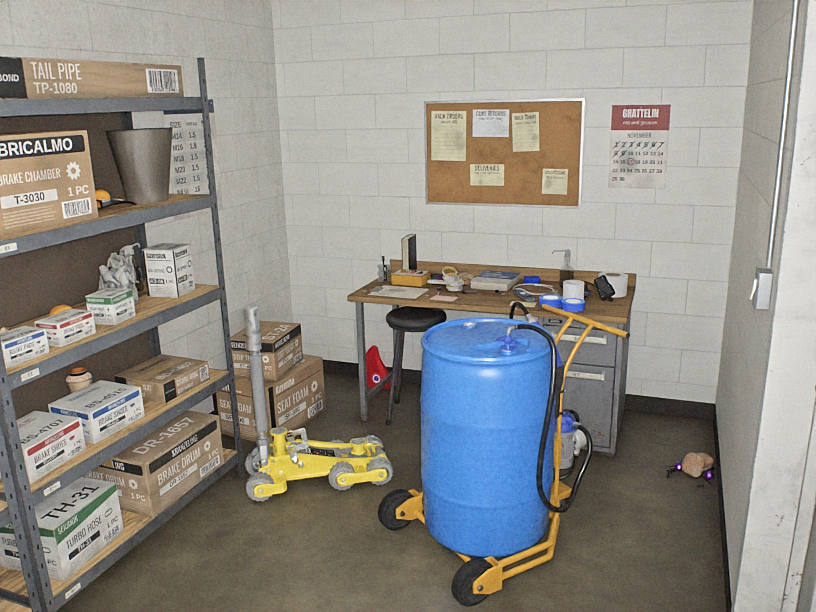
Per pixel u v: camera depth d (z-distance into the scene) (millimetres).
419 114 4128
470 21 3882
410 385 4607
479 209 4156
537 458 2612
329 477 3347
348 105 4267
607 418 3572
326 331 4756
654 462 3550
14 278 2711
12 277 2702
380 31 4075
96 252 3099
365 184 4368
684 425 3943
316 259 4634
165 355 3330
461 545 2688
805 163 1812
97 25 3014
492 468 2557
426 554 2871
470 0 3852
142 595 2651
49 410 2700
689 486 3318
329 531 3043
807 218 1845
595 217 3933
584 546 2894
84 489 2717
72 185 2431
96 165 3057
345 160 4372
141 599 2629
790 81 1968
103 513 2702
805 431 1992
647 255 3888
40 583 2368
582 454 3653
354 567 2799
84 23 2947
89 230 2465
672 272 3865
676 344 3963
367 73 4171
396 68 4101
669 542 2900
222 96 3891
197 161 3730
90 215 2516
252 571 2785
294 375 3935
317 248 4609
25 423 2531
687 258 3818
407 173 4252
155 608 2580
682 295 3879
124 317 2740
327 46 4212
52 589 2473
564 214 3989
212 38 3764
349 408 4280
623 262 3945
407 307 4109
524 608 2545
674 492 3272
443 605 2572
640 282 3941
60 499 2647
